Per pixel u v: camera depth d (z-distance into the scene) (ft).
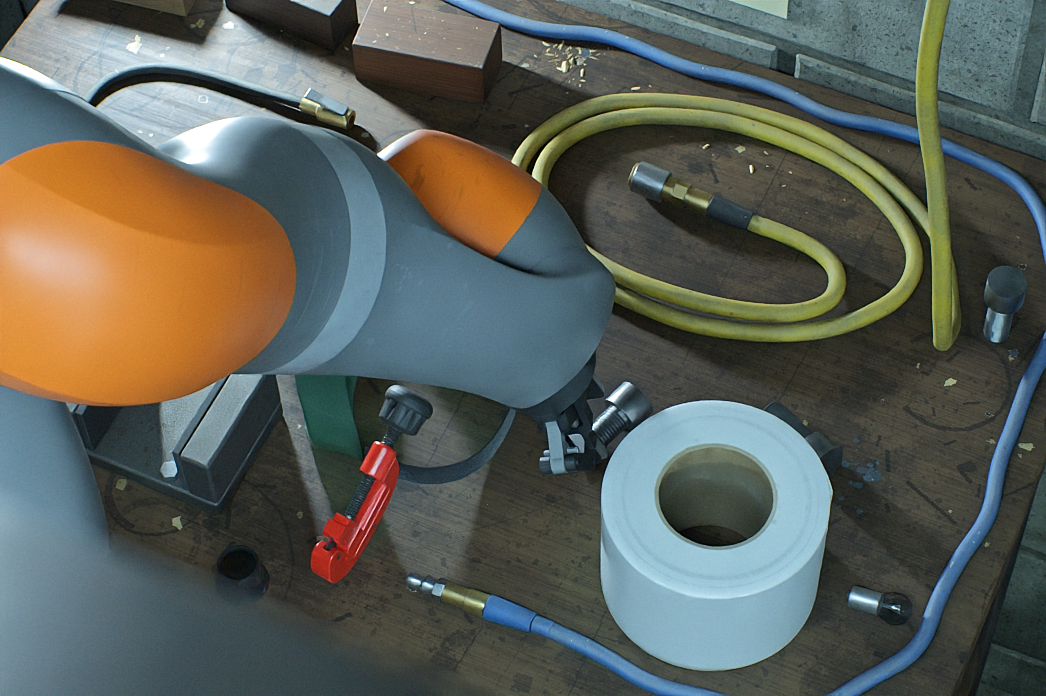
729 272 5.946
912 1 6.007
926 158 4.871
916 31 6.088
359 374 4.258
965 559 5.422
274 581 5.462
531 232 4.494
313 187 3.899
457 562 5.483
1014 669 8.376
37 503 3.704
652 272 5.950
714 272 5.947
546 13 6.463
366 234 4.012
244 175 3.711
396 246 4.091
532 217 4.508
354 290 4.008
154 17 6.489
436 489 5.597
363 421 5.711
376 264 4.042
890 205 6.005
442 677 5.313
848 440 5.654
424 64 6.203
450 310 4.219
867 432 5.666
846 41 6.234
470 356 4.307
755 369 5.776
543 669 5.320
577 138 6.169
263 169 3.785
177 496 5.574
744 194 6.088
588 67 6.347
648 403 5.626
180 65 6.341
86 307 3.307
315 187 3.906
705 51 6.373
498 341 4.323
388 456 5.386
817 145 6.123
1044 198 6.067
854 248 5.983
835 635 5.355
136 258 3.326
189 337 3.432
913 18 6.055
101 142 3.419
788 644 5.344
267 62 6.381
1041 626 8.069
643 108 6.205
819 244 5.936
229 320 3.514
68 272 3.293
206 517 5.563
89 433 5.548
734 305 5.790
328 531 5.350
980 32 5.986
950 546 5.481
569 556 5.487
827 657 5.323
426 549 5.504
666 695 5.249
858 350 5.803
